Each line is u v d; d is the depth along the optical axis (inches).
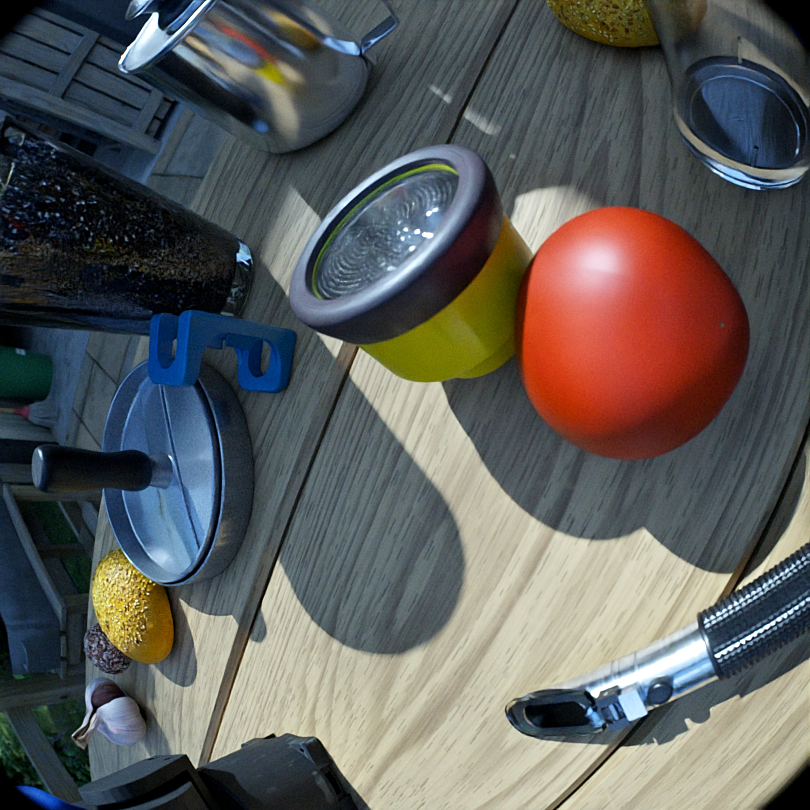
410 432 7.24
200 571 8.30
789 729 3.80
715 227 5.22
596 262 3.70
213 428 8.26
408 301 4.31
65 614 35.18
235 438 8.49
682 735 4.68
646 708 4.19
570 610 5.82
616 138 5.94
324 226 5.87
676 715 4.80
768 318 4.83
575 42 6.27
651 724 5.00
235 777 6.08
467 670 6.42
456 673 6.49
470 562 6.59
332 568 7.72
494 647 6.27
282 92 7.03
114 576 9.32
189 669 9.58
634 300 3.51
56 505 88.49
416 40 7.92
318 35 6.61
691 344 3.47
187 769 5.58
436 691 6.61
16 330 112.04
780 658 4.20
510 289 4.91
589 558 5.79
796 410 4.57
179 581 9.01
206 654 9.26
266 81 6.69
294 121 7.74
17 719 29.89
